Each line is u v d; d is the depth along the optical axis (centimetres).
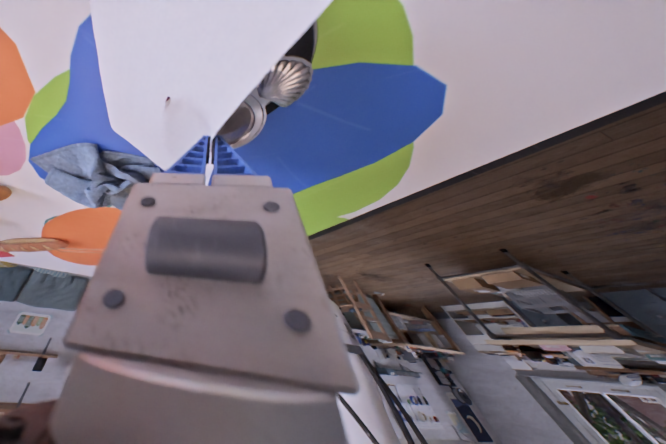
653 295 240.0
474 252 212.3
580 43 22.8
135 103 21.6
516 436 296.6
